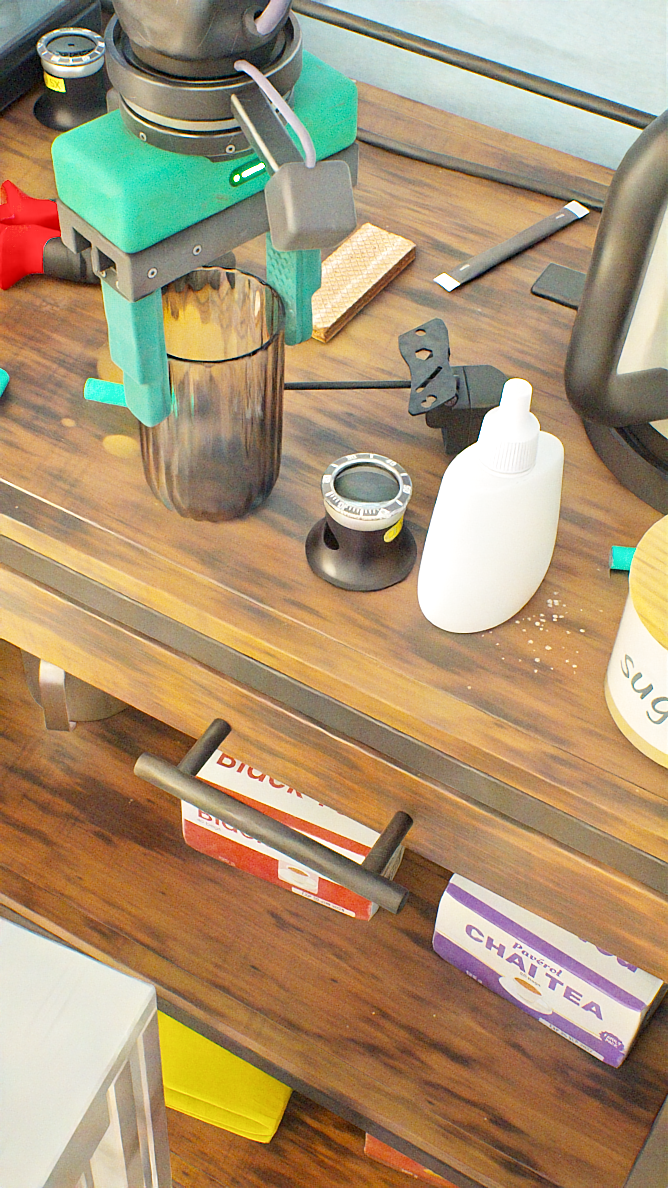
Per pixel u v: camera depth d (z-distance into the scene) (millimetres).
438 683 658
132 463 738
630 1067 961
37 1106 608
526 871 673
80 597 723
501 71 900
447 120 942
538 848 657
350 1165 1246
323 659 665
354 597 688
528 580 662
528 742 640
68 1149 605
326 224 507
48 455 739
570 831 641
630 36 898
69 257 804
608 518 726
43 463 736
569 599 692
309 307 671
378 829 715
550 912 685
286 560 701
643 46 897
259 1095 1265
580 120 950
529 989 958
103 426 754
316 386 728
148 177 546
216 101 532
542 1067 959
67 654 760
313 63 592
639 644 606
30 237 804
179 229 568
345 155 605
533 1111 940
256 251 850
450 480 613
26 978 643
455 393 712
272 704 694
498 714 649
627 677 623
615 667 636
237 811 688
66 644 754
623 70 914
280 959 1000
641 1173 802
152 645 714
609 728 646
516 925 936
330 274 822
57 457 739
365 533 673
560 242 866
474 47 956
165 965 994
